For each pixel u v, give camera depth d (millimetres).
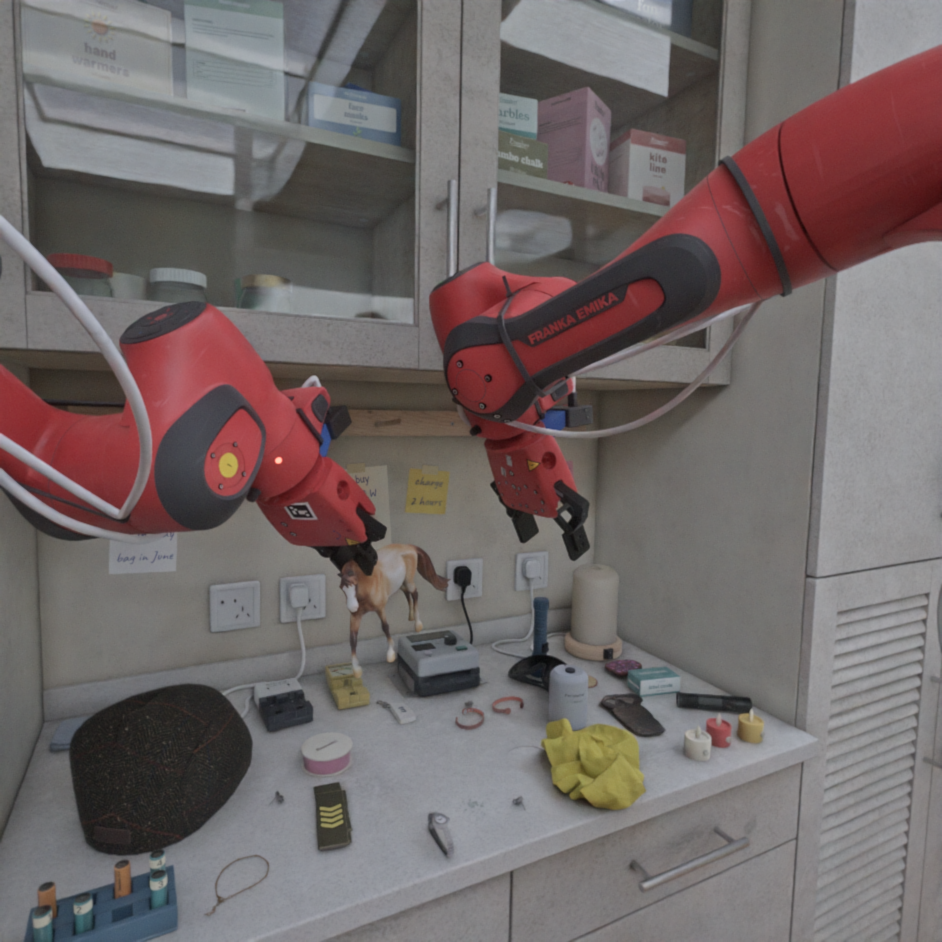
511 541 1349
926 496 1086
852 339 952
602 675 1179
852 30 894
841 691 1028
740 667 1092
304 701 997
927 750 1164
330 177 887
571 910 792
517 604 1371
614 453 1383
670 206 1096
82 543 982
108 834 681
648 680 1091
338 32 999
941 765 1134
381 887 646
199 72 775
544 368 500
